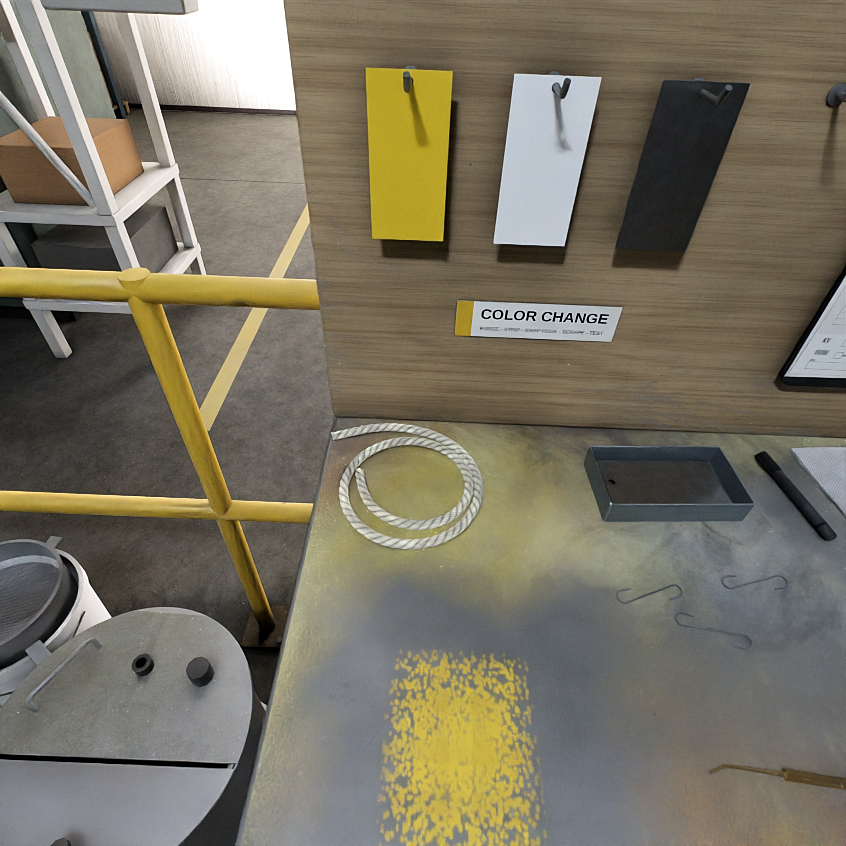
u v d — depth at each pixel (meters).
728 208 0.542
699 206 0.520
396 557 0.595
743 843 0.413
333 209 0.554
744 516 0.639
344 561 0.589
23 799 0.720
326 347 0.678
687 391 0.710
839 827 0.423
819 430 0.752
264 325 2.565
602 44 0.450
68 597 1.109
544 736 0.465
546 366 0.688
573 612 0.553
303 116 0.495
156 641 0.886
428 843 0.407
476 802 0.428
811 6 0.429
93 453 1.907
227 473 1.855
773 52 0.450
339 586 0.567
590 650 0.523
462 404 0.738
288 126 5.253
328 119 0.496
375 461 0.703
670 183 0.506
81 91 2.468
